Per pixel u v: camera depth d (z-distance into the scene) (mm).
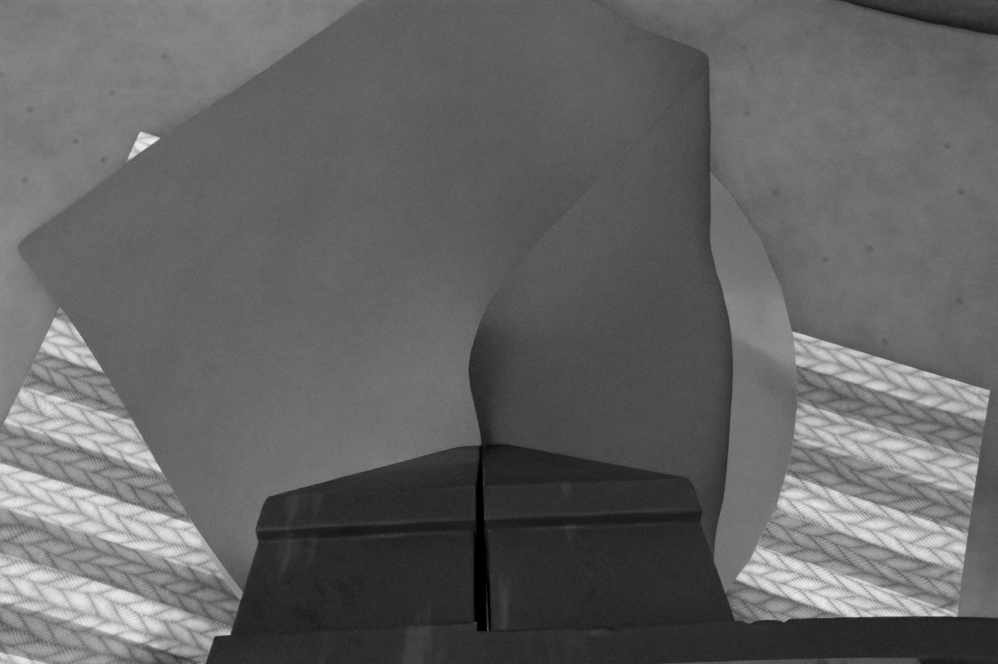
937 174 269
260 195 249
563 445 192
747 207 266
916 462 243
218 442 219
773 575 235
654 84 241
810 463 242
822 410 246
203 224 250
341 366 211
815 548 237
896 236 264
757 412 234
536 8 274
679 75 233
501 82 260
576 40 264
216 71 277
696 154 201
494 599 77
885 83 277
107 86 276
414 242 219
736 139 272
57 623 231
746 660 67
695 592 77
